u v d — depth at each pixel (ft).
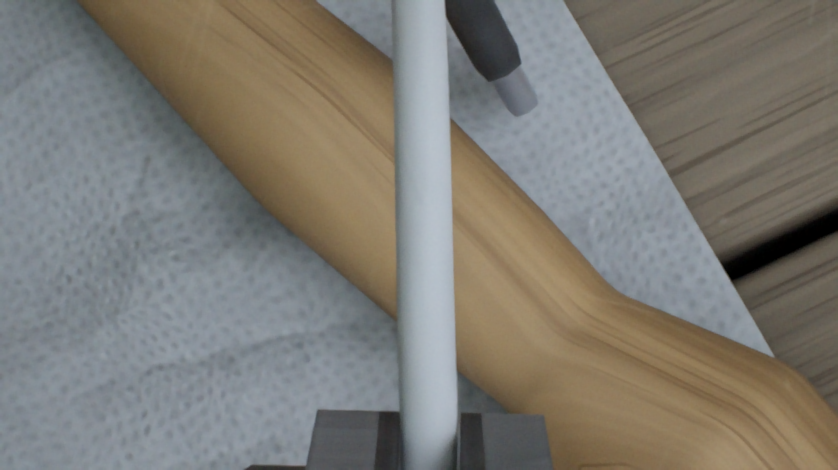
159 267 0.995
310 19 0.931
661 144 0.997
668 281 0.980
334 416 0.529
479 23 0.882
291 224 0.931
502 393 0.902
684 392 0.855
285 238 0.994
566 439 0.872
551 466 0.493
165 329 0.990
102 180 1.003
